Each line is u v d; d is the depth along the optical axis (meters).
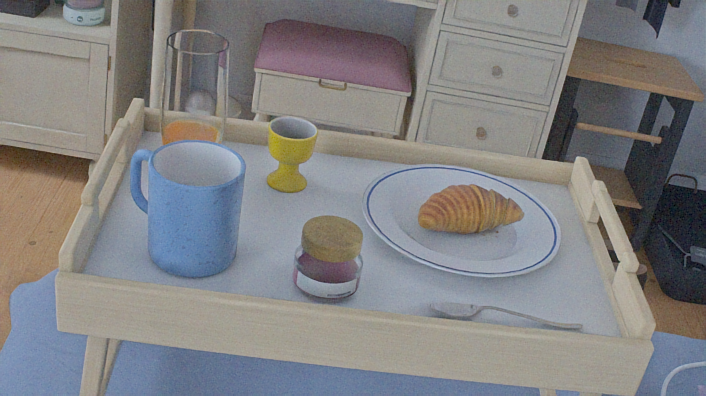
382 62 2.200
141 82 2.563
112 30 2.130
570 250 0.912
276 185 0.928
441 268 0.822
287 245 0.849
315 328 0.743
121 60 2.241
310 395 1.008
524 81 2.134
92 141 2.277
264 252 0.835
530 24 2.064
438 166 0.987
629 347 0.754
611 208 0.892
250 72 2.634
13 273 1.996
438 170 0.980
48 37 2.141
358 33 2.343
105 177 0.818
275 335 0.747
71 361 0.998
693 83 2.365
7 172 2.346
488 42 2.089
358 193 0.948
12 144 2.286
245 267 0.811
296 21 2.342
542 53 2.098
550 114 2.171
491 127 2.194
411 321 0.742
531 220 0.922
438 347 0.753
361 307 0.786
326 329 0.743
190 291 0.733
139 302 0.731
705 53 2.565
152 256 0.789
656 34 2.346
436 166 0.986
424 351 0.755
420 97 2.159
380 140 1.005
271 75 2.158
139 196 0.820
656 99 2.554
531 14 2.052
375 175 0.985
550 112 2.169
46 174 2.372
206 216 0.751
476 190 0.893
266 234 0.860
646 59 2.460
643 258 2.537
